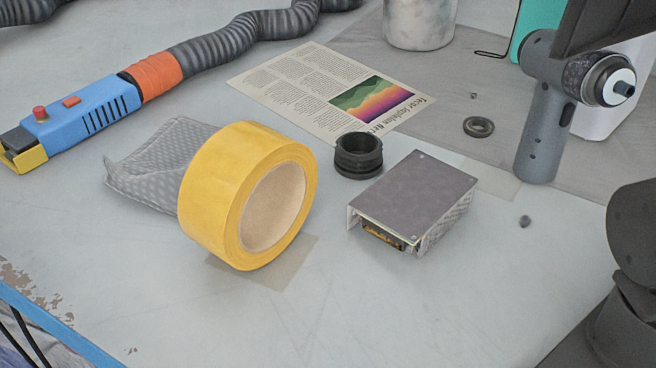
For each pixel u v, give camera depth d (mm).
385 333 438
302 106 667
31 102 676
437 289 469
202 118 651
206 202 422
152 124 642
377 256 496
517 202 546
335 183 567
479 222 526
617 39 401
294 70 726
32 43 785
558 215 532
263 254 476
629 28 397
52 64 742
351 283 474
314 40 789
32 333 1333
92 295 465
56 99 681
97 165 589
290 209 497
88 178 574
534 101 522
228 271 484
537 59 499
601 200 546
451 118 648
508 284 472
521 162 559
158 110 663
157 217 532
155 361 421
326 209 539
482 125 633
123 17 844
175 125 632
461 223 525
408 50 765
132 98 640
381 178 521
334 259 493
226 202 413
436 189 510
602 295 464
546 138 528
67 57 756
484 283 473
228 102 675
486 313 451
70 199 551
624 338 383
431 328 441
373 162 561
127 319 448
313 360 421
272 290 469
